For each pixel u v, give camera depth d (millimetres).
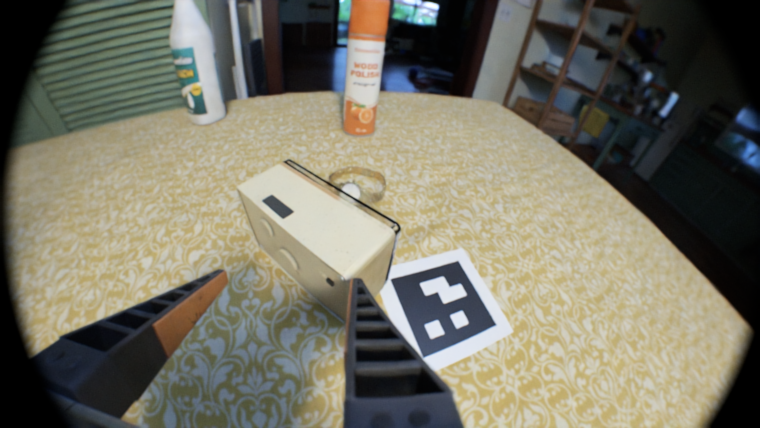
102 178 236
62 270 132
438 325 176
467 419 125
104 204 203
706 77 1784
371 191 285
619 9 938
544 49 1407
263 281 182
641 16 1282
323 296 163
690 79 2000
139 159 280
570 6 1169
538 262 236
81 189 212
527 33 1261
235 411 109
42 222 159
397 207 271
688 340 161
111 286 141
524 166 400
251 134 360
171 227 202
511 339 170
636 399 124
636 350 158
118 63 393
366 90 329
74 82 355
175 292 72
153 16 366
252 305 165
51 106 349
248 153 317
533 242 258
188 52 276
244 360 134
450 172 341
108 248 165
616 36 1412
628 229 313
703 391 117
